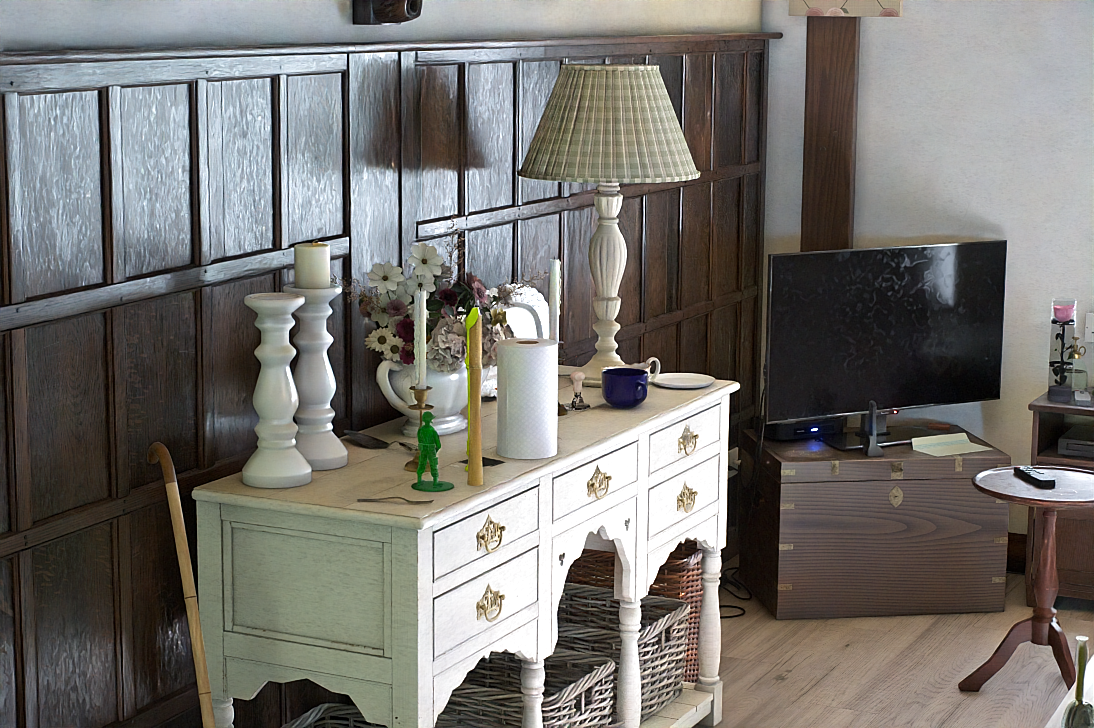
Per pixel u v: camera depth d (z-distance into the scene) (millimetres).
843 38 6623
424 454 3959
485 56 5006
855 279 6204
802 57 6698
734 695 5467
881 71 6636
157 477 3989
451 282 4971
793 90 6728
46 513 3699
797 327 6128
